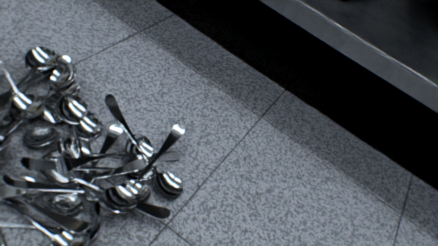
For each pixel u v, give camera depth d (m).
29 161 0.496
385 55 0.586
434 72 0.598
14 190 0.484
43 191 0.516
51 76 0.620
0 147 0.516
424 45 0.652
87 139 0.593
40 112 0.562
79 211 0.510
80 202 0.523
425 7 0.775
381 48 0.593
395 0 0.746
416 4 0.769
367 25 0.630
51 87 0.634
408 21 0.698
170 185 0.590
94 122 0.612
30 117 0.558
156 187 0.571
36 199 0.504
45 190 0.494
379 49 0.588
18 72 0.619
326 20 0.603
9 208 0.489
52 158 0.527
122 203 0.518
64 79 0.620
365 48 0.595
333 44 0.616
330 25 0.603
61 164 0.461
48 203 0.503
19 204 0.488
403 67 0.583
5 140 0.522
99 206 0.522
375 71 0.605
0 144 0.521
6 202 0.492
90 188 0.525
